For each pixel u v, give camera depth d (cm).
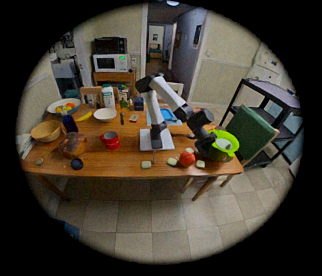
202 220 107.2
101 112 98.3
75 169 59.3
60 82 275.7
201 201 121.8
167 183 135.4
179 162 70.1
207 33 180.3
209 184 90.5
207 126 100.4
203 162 68.7
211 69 225.5
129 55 194.4
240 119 104.4
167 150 76.6
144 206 114.5
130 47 192.1
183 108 54.3
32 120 81.0
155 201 119.2
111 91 96.3
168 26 598.0
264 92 102.1
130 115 104.2
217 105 282.6
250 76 224.1
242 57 209.2
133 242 89.6
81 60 157.7
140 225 101.0
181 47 351.0
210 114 51.7
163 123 72.7
